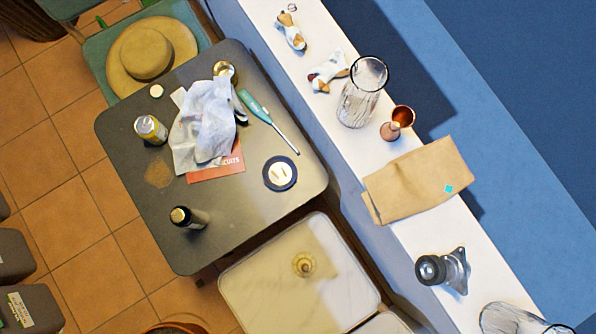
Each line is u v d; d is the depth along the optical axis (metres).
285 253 1.377
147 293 1.810
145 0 2.056
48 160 1.921
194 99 1.143
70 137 1.939
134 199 1.160
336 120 0.877
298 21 0.918
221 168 1.166
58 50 2.018
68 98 1.973
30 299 1.644
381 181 0.824
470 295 0.811
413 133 0.870
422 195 0.831
